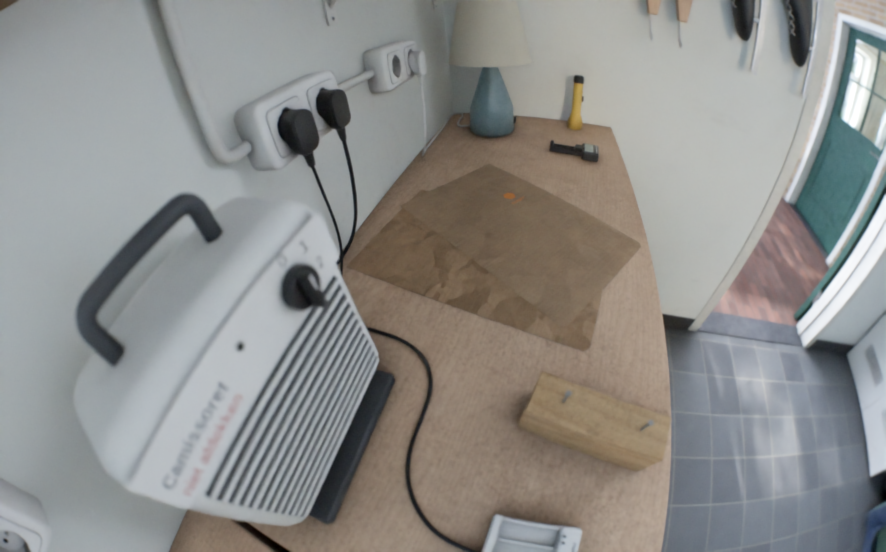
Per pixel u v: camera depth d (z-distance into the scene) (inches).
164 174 8.26
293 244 7.23
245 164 11.88
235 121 10.62
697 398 40.23
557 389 10.41
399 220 21.93
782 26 12.81
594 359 13.23
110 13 3.87
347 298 9.70
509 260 18.06
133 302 5.59
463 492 10.09
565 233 19.20
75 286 5.49
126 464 3.21
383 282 18.03
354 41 16.56
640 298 15.16
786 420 30.99
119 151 6.30
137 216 7.54
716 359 44.01
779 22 12.76
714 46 19.61
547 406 10.03
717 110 24.36
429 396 12.89
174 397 4.39
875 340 22.09
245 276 6.22
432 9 25.59
